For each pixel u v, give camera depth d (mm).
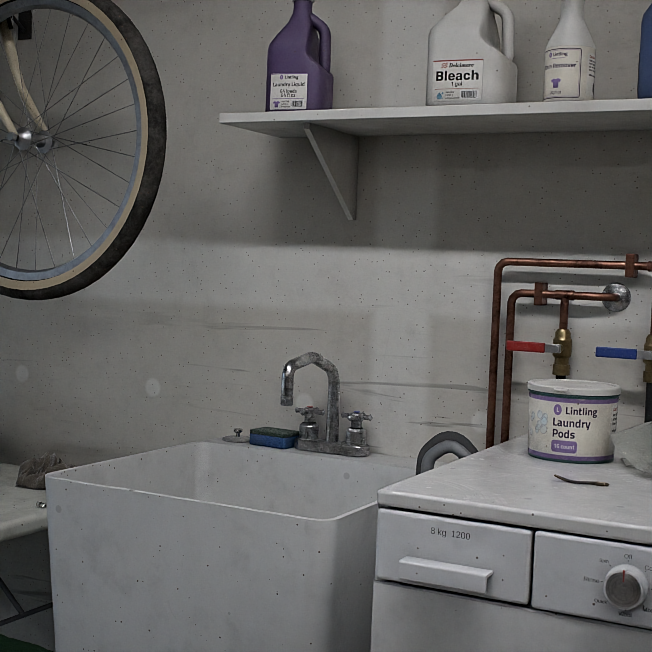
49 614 2739
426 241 2242
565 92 1908
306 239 2371
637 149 2041
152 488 2209
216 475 2345
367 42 2291
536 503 1418
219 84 2463
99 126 2623
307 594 1686
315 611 1688
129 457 2143
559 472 1650
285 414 2407
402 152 2261
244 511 1726
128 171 2587
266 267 2419
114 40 2169
